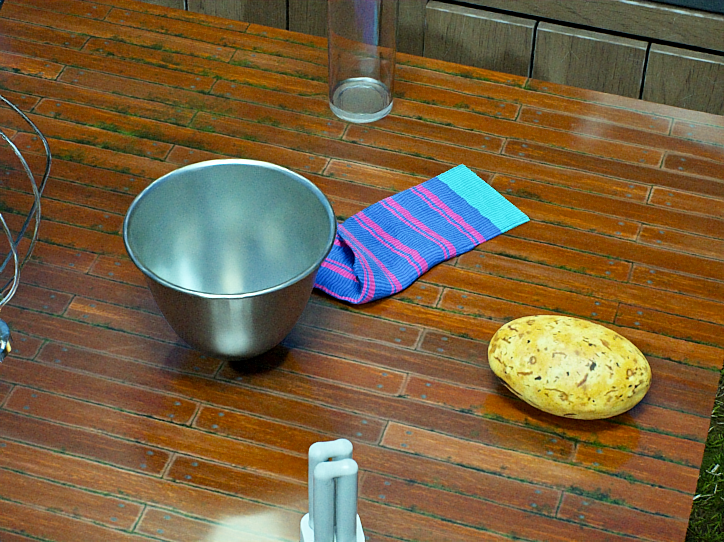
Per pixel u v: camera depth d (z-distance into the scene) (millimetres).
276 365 1121
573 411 1064
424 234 1213
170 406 1091
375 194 1254
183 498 1035
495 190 1261
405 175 1271
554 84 1363
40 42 1385
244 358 1093
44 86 1341
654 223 1239
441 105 1337
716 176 1281
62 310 1153
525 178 1273
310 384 1109
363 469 1056
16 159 1272
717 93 1957
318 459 931
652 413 1098
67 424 1077
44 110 1318
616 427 1088
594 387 1055
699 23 1924
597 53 1970
